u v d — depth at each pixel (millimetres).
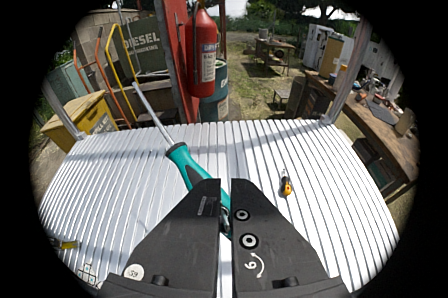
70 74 1830
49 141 2040
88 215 360
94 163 516
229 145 560
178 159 140
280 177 456
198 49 570
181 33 614
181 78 651
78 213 365
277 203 396
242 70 3680
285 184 407
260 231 57
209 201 76
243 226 60
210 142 574
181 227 59
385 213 319
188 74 684
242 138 591
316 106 1262
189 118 818
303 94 1367
